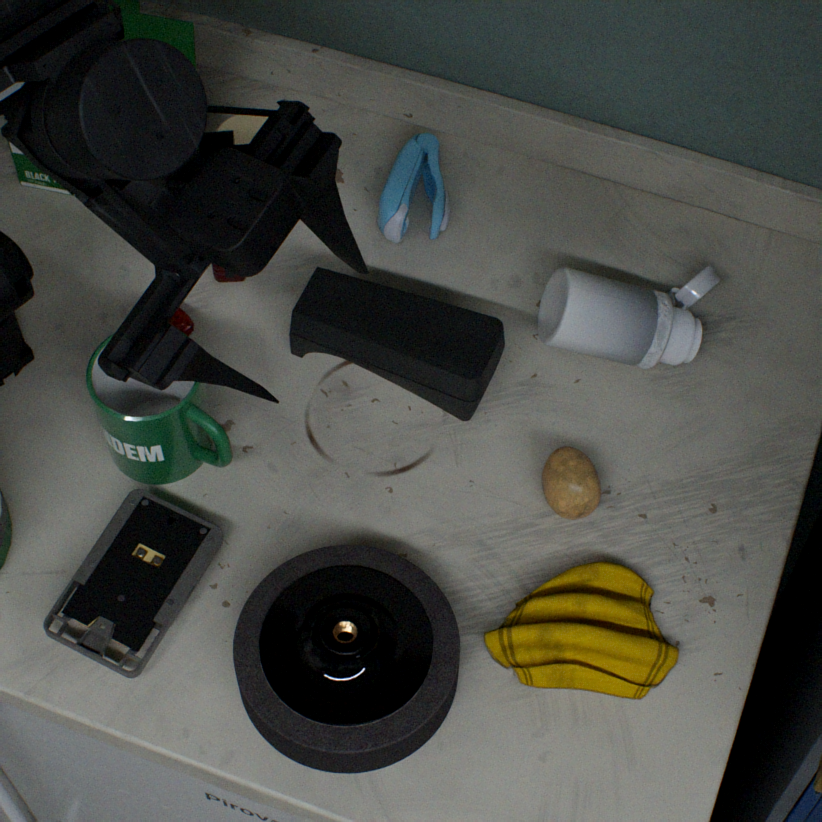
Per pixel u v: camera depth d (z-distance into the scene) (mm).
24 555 1088
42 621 1062
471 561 1094
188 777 1112
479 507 1117
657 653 1028
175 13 1308
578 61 1205
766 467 1139
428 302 1130
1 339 1125
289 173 789
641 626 1053
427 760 1016
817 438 1154
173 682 1041
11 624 1060
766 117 1181
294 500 1116
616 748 1023
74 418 1149
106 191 722
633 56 1180
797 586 1569
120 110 652
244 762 1012
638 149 1238
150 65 656
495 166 1287
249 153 788
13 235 1240
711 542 1105
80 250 1233
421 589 1035
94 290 1212
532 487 1126
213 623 1064
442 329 1118
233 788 1021
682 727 1031
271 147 793
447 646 1015
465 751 1020
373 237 1245
